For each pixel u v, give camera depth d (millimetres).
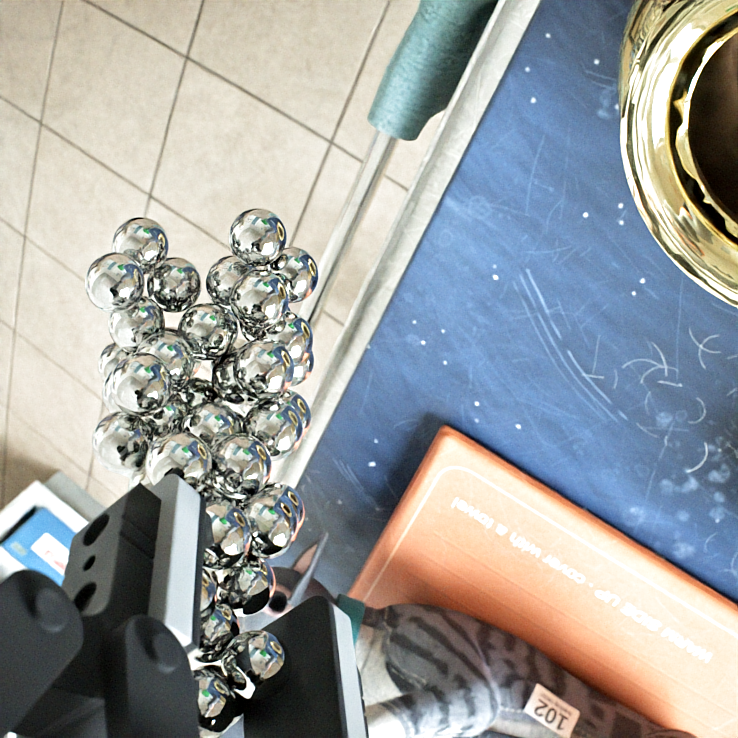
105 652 106
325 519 643
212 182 1527
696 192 278
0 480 2482
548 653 584
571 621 558
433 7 446
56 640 94
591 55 387
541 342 481
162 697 103
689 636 517
